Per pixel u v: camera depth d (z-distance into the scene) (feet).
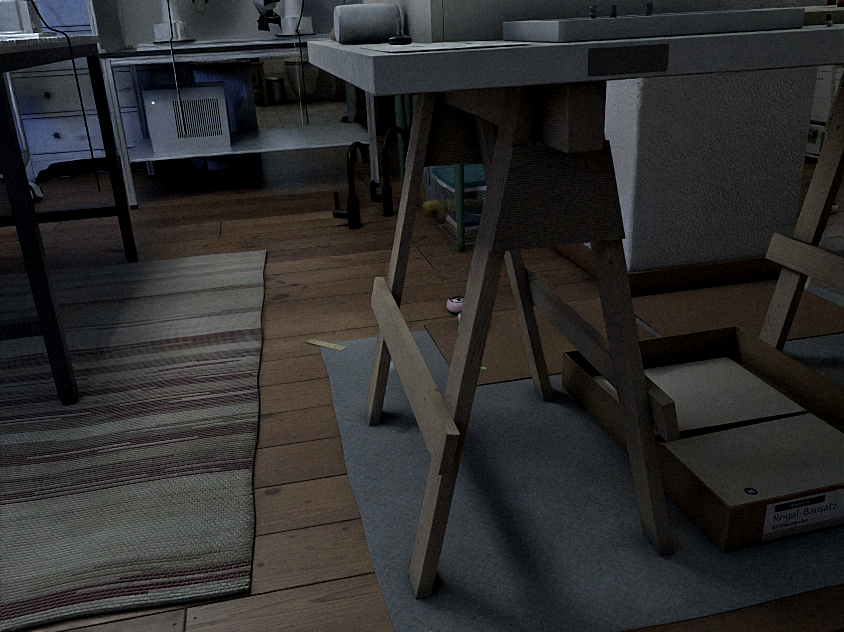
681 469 4.080
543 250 8.803
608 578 3.668
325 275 8.312
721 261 7.354
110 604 3.634
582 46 2.515
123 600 3.656
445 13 3.105
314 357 6.284
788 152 7.117
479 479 4.502
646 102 6.631
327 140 12.670
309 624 3.492
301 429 5.176
